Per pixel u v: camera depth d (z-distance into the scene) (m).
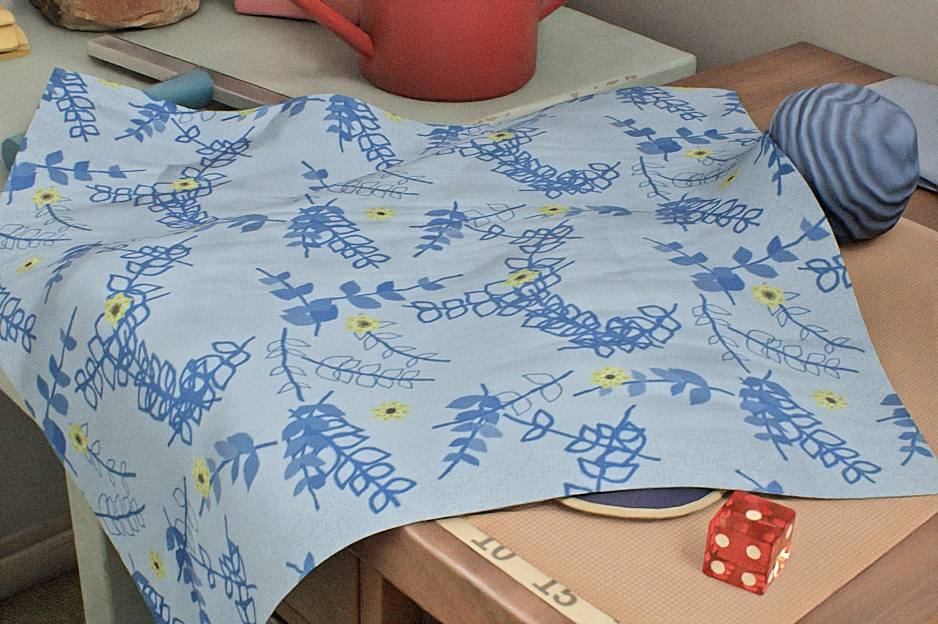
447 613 0.439
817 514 0.452
